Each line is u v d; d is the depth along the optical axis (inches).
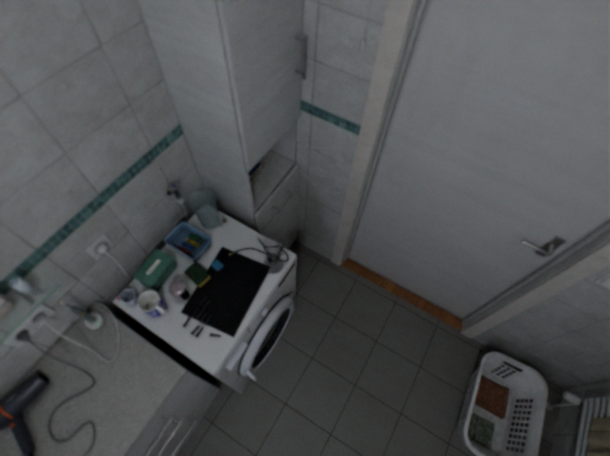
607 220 47.06
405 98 50.19
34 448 43.23
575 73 36.45
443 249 71.86
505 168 49.88
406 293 92.78
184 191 62.26
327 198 74.61
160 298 52.34
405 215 70.24
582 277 52.30
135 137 46.59
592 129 39.63
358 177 63.40
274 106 49.74
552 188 48.13
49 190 39.06
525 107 42.01
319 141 62.16
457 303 84.77
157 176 54.13
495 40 38.33
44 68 32.55
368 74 46.58
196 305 54.93
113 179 46.63
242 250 60.50
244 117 44.20
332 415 76.93
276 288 58.69
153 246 61.76
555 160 44.89
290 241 92.07
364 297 91.77
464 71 42.78
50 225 41.27
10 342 43.24
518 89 40.90
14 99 31.55
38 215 39.26
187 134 54.04
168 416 53.32
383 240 81.47
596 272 50.50
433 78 45.65
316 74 51.25
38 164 36.50
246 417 76.08
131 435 45.04
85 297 52.38
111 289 56.97
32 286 39.58
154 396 47.63
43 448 43.71
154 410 46.72
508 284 68.95
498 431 76.06
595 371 69.07
